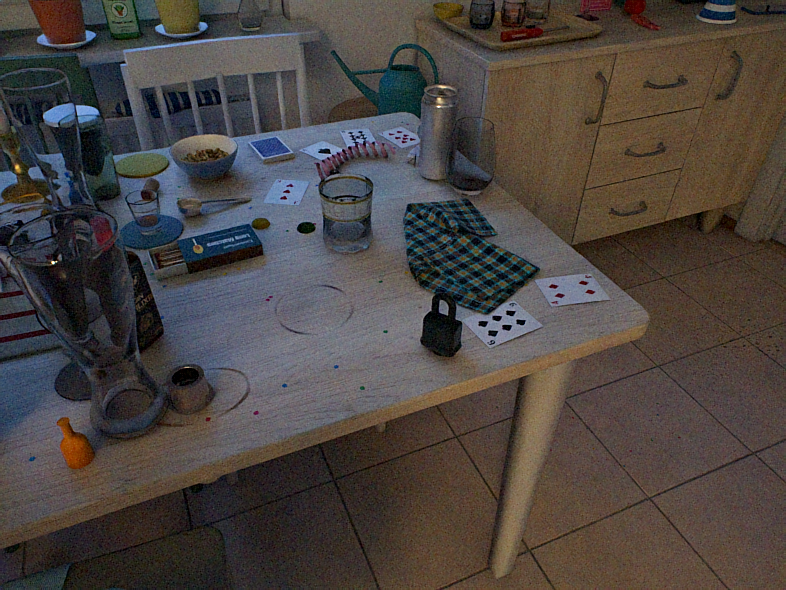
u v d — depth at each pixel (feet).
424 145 3.539
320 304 2.717
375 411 2.237
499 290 2.793
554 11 5.887
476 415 5.368
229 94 5.569
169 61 4.240
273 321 2.621
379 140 4.111
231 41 4.353
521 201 5.903
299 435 2.144
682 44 5.574
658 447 5.122
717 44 5.746
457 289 2.805
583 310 2.707
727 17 5.762
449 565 4.291
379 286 2.827
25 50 4.591
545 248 3.096
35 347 2.457
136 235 3.114
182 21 4.777
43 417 2.192
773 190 7.196
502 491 3.730
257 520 4.545
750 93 6.320
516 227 3.253
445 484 4.809
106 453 2.071
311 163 3.824
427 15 5.890
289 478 4.835
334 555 4.337
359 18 5.645
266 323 2.610
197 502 4.658
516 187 5.771
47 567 4.253
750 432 5.266
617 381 5.719
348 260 2.990
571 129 5.628
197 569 2.716
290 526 4.509
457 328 2.350
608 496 4.745
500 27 5.589
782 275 7.093
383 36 5.834
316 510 4.614
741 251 7.481
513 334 2.566
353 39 5.735
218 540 2.825
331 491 4.745
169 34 4.780
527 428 3.215
